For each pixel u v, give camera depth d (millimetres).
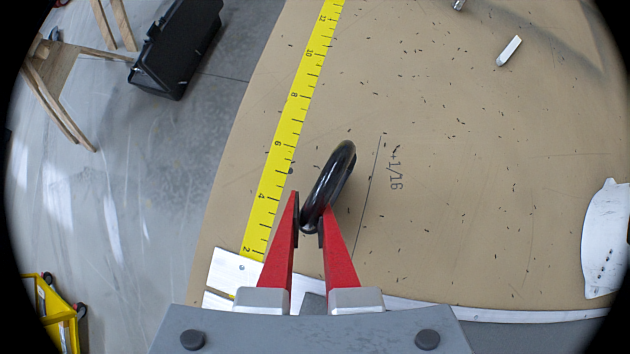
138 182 1162
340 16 301
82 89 1249
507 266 255
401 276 254
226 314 64
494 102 286
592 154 280
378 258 257
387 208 265
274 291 82
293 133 276
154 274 1093
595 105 295
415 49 295
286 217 135
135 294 1070
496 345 234
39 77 651
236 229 260
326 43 293
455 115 282
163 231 1128
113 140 1195
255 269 251
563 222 263
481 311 244
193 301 246
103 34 1175
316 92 283
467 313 244
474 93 287
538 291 249
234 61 1265
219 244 257
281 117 278
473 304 249
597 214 242
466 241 260
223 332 58
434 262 257
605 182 271
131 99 1233
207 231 259
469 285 252
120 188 1155
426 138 277
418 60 292
